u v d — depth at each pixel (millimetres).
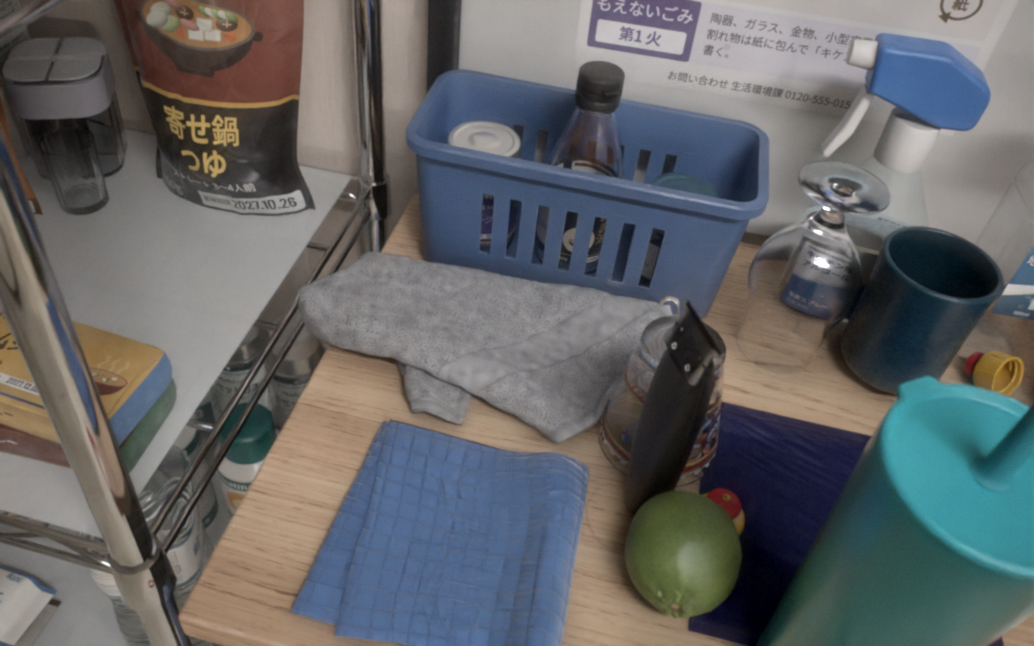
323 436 549
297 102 682
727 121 646
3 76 699
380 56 707
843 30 609
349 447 544
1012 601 295
